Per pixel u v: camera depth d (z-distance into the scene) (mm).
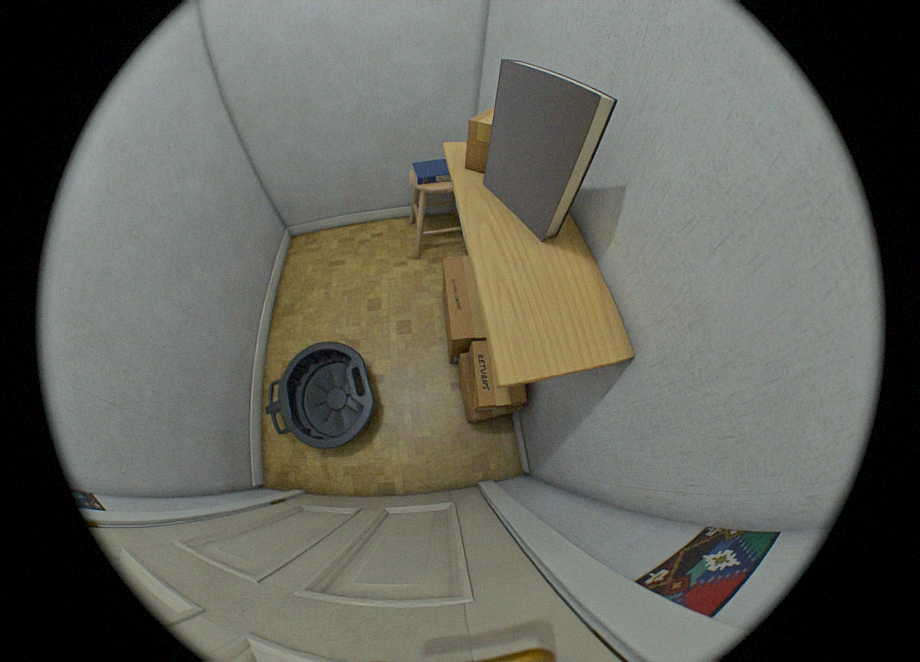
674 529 197
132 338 316
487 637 118
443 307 1302
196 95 345
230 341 848
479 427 1056
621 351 354
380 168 1224
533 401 842
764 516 76
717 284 191
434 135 1099
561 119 258
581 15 197
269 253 1219
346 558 317
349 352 1004
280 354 1128
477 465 982
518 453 1011
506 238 437
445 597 214
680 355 259
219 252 776
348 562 308
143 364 353
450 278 1020
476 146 470
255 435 888
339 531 453
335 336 1195
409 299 1311
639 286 330
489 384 783
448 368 1165
